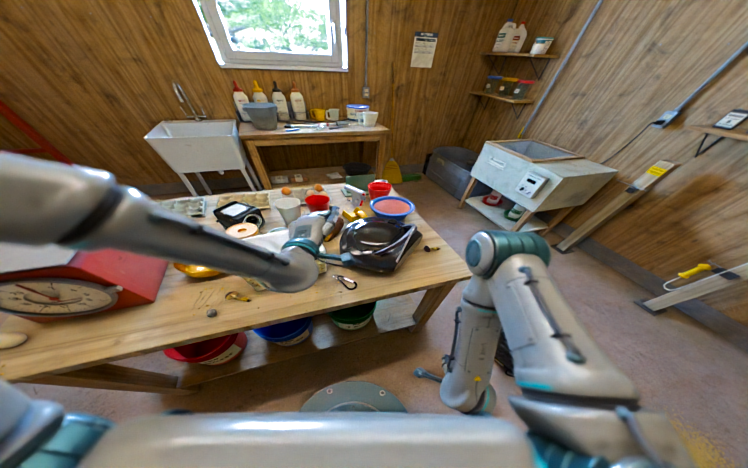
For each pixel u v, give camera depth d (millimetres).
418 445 138
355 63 2064
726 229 1358
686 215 1484
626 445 164
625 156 1671
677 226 1533
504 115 2445
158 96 1874
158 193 2511
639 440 154
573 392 185
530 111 2191
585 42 1698
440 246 891
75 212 143
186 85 1868
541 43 1827
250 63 1884
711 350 1406
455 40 2135
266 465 128
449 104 2619
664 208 1565
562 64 1826
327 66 2042
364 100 2334
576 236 1923
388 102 2415
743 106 1204
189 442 135
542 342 222
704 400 1193
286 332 1181
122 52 1633
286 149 2515
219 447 133
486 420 156
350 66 2071
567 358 202
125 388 803
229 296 655
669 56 1374
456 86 2477
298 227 453
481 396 391
